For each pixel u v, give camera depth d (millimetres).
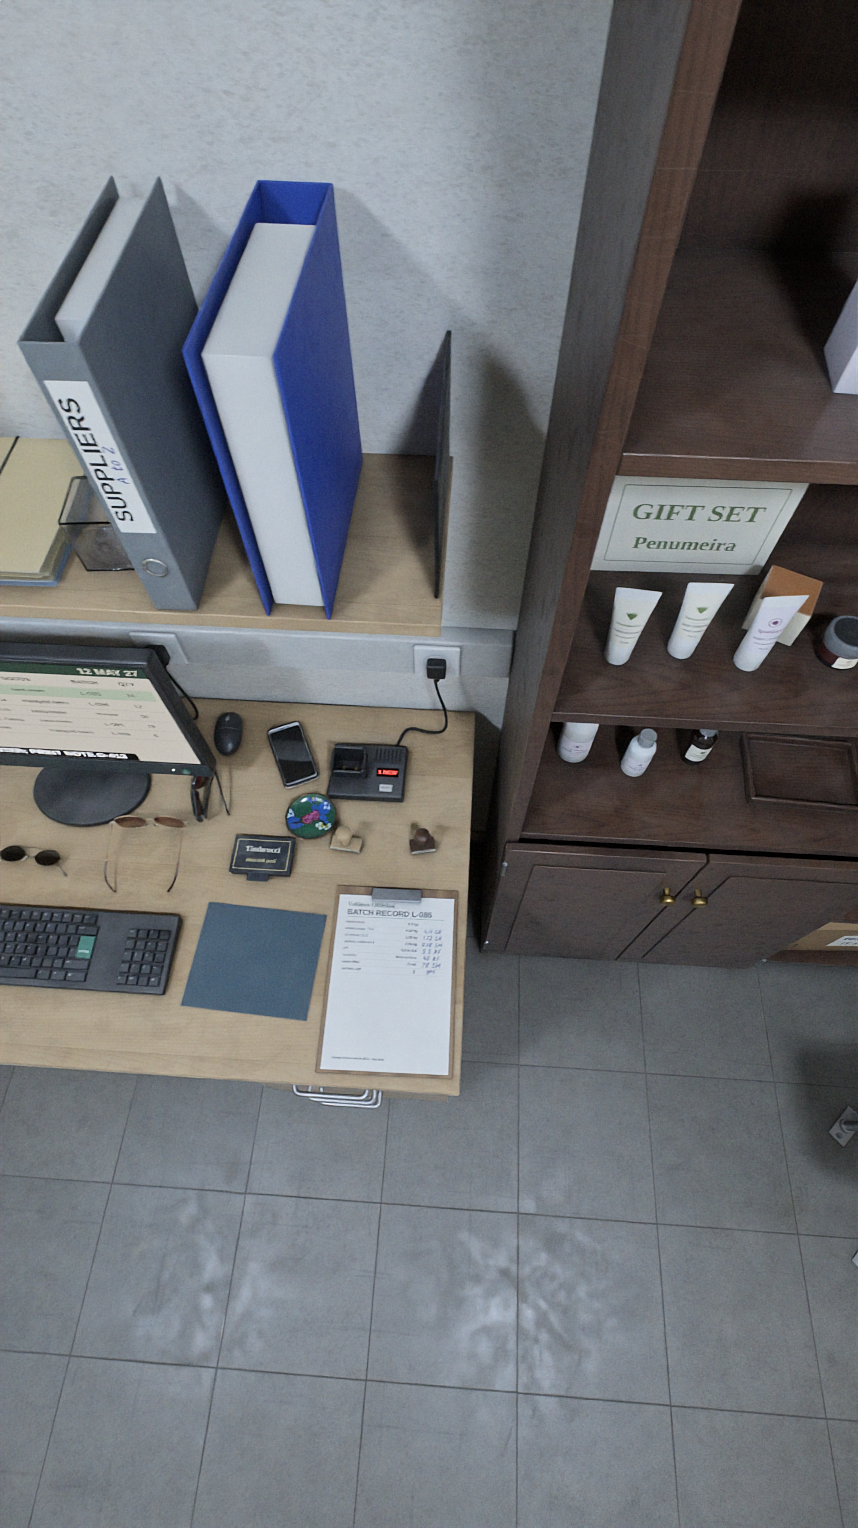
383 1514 1437
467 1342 1569
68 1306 1603
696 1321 1585
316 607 832
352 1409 1515
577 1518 1433
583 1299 1605
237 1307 1601
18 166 701
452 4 583
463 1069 1839
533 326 806
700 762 1288
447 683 1437
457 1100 1804
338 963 1238
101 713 1148
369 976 1227
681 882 1328
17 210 736
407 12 589
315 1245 1657
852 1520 1430
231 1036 1185
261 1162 1739
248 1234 1667
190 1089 1819
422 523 898
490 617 1251
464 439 940
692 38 346
